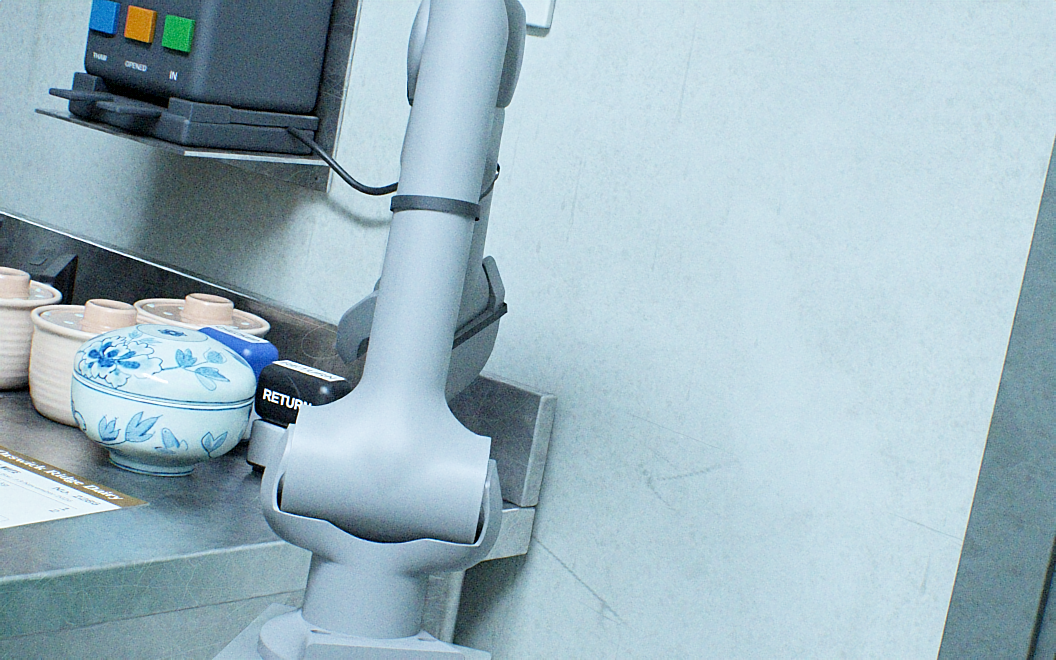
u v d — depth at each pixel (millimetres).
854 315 1437
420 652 1077
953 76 1388
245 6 1647
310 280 1763
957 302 1388
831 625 1450
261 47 1671
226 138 1665
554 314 1600
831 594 1450
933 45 1397
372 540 1129
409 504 1079
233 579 1348
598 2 1571
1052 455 1330
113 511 1371
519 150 1620
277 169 1778
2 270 1666
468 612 1657
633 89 1552
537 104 1609
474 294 1473
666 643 1538
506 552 1579
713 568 1511
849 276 1439
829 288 1449
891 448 1420
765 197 1481
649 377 1545
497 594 1638
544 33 1604
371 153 1718
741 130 1493
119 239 1916
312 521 1081
